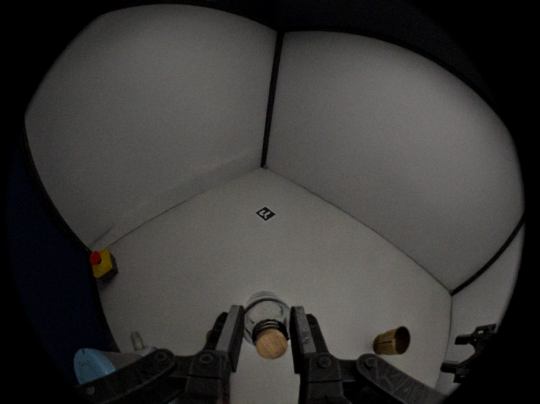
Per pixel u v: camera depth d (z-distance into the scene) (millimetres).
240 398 148
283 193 636
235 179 676
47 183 98
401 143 322
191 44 206
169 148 381
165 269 340
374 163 422
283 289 349
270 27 276
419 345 182
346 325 280
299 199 619
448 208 265
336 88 368
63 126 88
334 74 339
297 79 430
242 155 641
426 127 232
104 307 207
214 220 488
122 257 329
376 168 425
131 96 203
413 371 121
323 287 358
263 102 536
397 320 268
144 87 214
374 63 229
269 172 755
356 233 513
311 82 407
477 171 130
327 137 495
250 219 509
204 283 336
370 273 392
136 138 283
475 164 130
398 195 405
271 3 423
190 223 466
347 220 560
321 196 646
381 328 261
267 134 650
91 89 103
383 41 150
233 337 54
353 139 434
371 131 375
